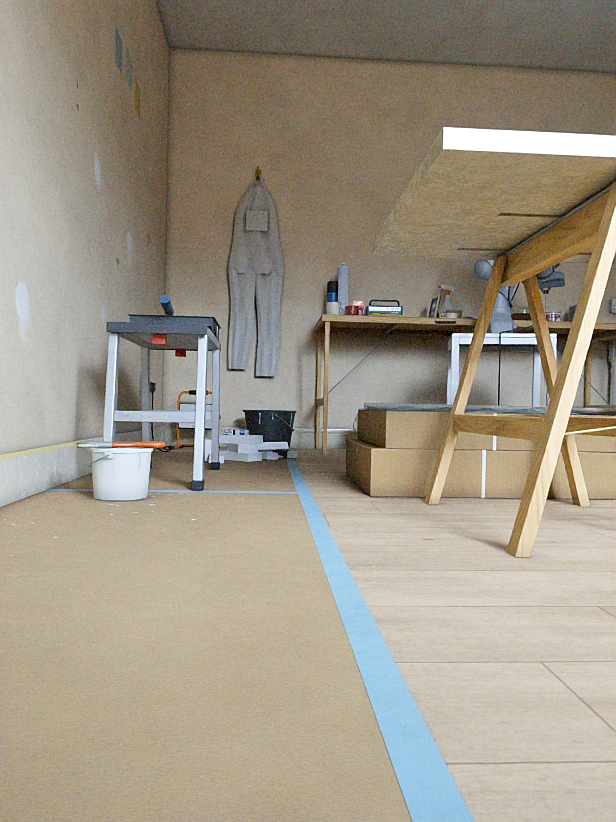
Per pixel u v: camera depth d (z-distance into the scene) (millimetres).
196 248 4065
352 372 4135
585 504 1793
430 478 1910
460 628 765
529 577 1009
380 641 713
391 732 512
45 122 1873
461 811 413
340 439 4116
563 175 1192
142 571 992
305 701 564
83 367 2309
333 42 3941
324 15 3672
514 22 3700
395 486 1904
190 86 4053
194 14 3689
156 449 3722
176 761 465
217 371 2540
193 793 427
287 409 4111
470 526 1446
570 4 3527
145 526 1359
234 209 4078
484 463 1919
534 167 1156
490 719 541
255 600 856
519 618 807
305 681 605
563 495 1936
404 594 902
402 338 4153
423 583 961
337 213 4119
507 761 476
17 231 1683
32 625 742
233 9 3635
